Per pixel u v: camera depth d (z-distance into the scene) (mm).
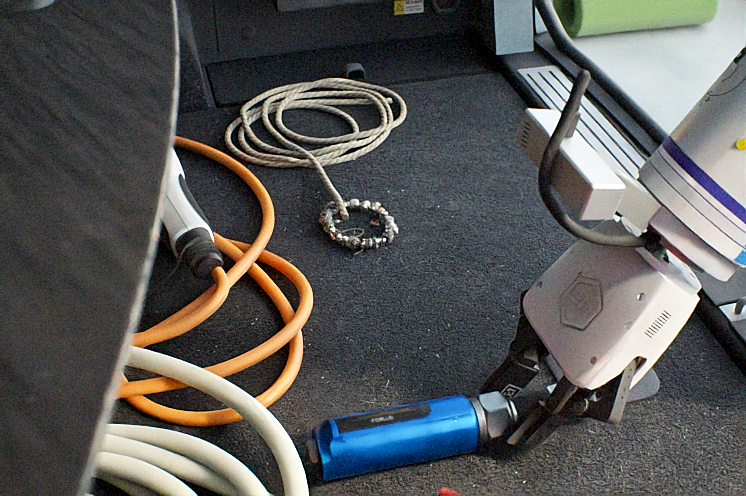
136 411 800
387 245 980
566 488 728
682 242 656
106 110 418
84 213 353
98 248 336
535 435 732
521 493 725
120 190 367
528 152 645
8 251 331
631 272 687
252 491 685
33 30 484
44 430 265
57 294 314
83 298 313
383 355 851
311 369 838
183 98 1205
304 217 1021
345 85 1245
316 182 1074
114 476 725
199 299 875
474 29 1374
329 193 1057
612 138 1118
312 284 932
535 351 771
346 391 816
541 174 617
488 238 987
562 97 1199
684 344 854
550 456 754
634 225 720
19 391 277
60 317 305
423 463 752
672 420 781
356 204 1023
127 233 344
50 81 438
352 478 741
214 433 780
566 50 1280
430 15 1364
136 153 390
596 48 3047
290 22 1320
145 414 797
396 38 1371
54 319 304
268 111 1196
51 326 301
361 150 1114
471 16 1380
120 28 490
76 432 265
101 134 401
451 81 1264
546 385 818
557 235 989
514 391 780
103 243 338
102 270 326
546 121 638
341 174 1087
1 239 336
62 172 375
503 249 971
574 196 599
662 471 738
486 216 1018
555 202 627
